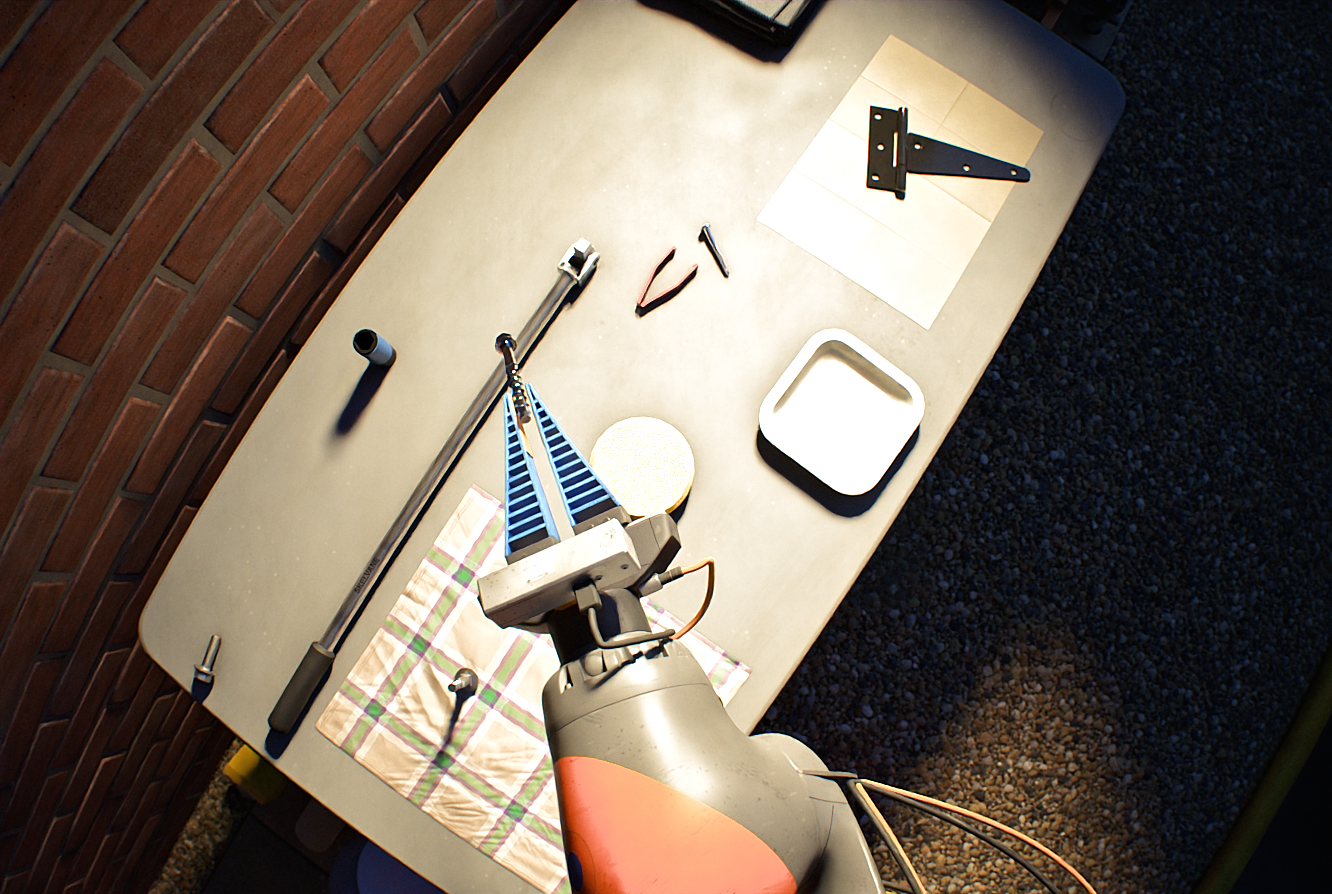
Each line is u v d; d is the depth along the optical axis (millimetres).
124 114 547
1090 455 1643
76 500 761
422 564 898
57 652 852
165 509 941
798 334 920
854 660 1606
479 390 919
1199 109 1734
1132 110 1729
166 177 639
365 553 902
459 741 876
